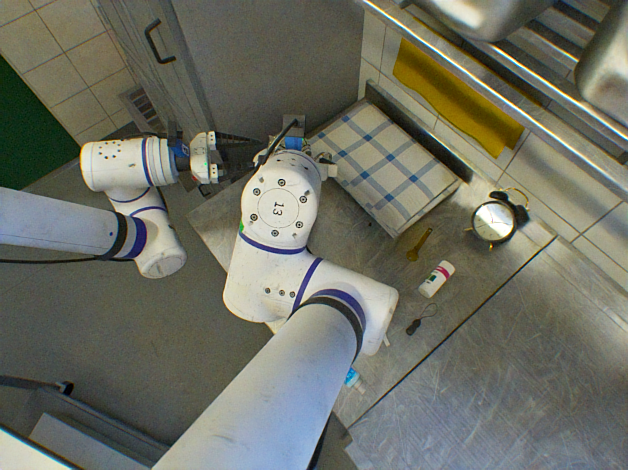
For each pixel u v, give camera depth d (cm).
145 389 167.0
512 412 77.6
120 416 162.7
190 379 168.1
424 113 100.3
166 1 63.9
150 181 82.3
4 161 195.6
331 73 103.9
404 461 74.6
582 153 37.7
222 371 169.1
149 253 82.3
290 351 35.9
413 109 102.8
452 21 44.2
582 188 75.9
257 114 96.8
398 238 94.6
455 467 73.9
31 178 211.6
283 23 82.1
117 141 81.2
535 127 39.8
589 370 80.3
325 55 97.4
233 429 25.7
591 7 48.1
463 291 88.5
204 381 167.6
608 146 66.8
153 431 159.8
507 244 93.0
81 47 174.3
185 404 163.9
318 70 99.7
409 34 46.0
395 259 92.4
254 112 95.6
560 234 87.4
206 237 96.5
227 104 88.1
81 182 213.9
